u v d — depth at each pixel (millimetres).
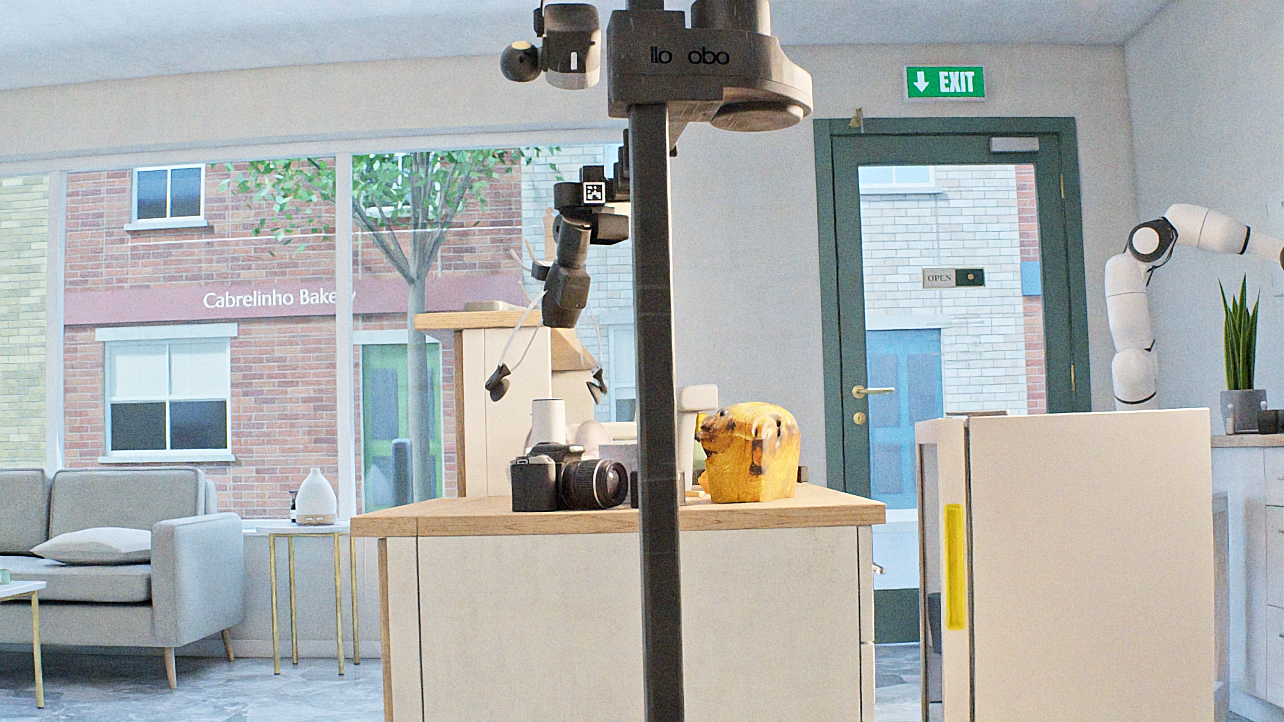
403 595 1746
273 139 5484
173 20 4751
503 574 1747
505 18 4968
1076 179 5339
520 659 1740
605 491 1787
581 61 1442
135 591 4471
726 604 1740
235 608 5078
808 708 1730
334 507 4968
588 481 1793
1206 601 2058
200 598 4693
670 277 1345
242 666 5047
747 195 5373
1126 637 2071
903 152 5372
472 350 2467
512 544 1749
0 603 4536
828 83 5394
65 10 4533
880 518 1741
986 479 2113
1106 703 2069
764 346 5336
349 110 5425
